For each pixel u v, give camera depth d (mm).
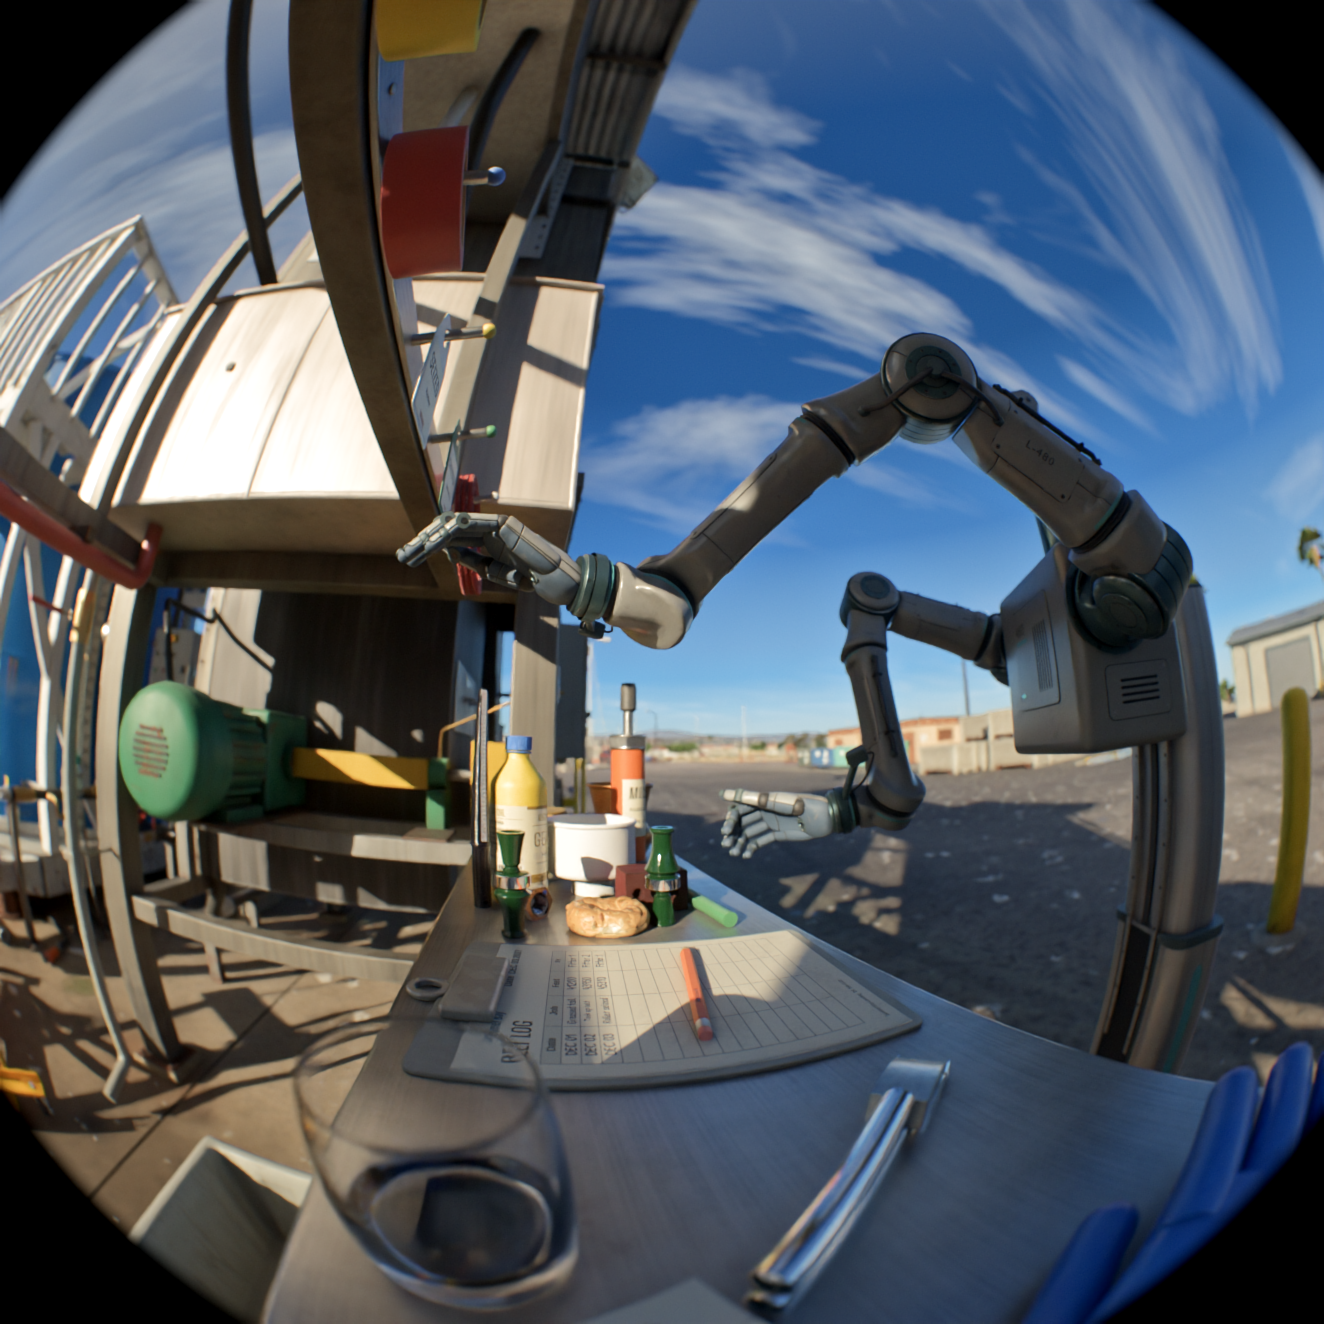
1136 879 441
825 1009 269
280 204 750
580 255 1502
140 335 1189
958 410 351
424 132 160
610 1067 210
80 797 944
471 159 774
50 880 698
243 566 898
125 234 622
